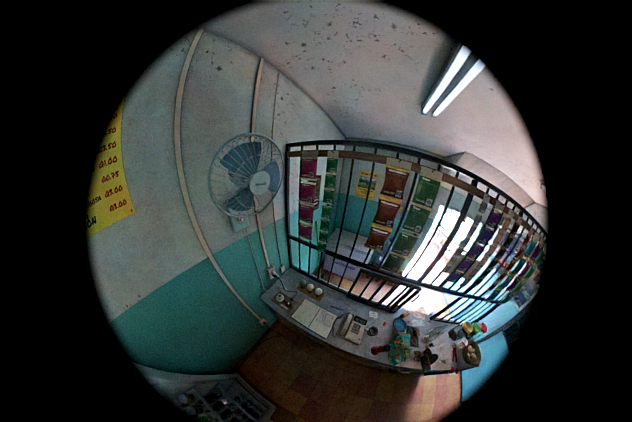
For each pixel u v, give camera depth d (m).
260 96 0.325
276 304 0.767
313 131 0.813
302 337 1.074
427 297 1.454
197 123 0.184
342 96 0.542
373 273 0.662
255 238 0.653
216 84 0.146
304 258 1.469
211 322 0.382
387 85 0.316
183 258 0.271
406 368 0.297
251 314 0.728
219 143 0.297
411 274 2.081
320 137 0.940
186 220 0.272
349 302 0.835
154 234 0.158
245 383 0.363
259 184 0.302
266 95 0.345
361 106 0.629
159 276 0.167
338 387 0.499
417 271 2.145
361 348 0.480
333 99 0.598
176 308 0.210
